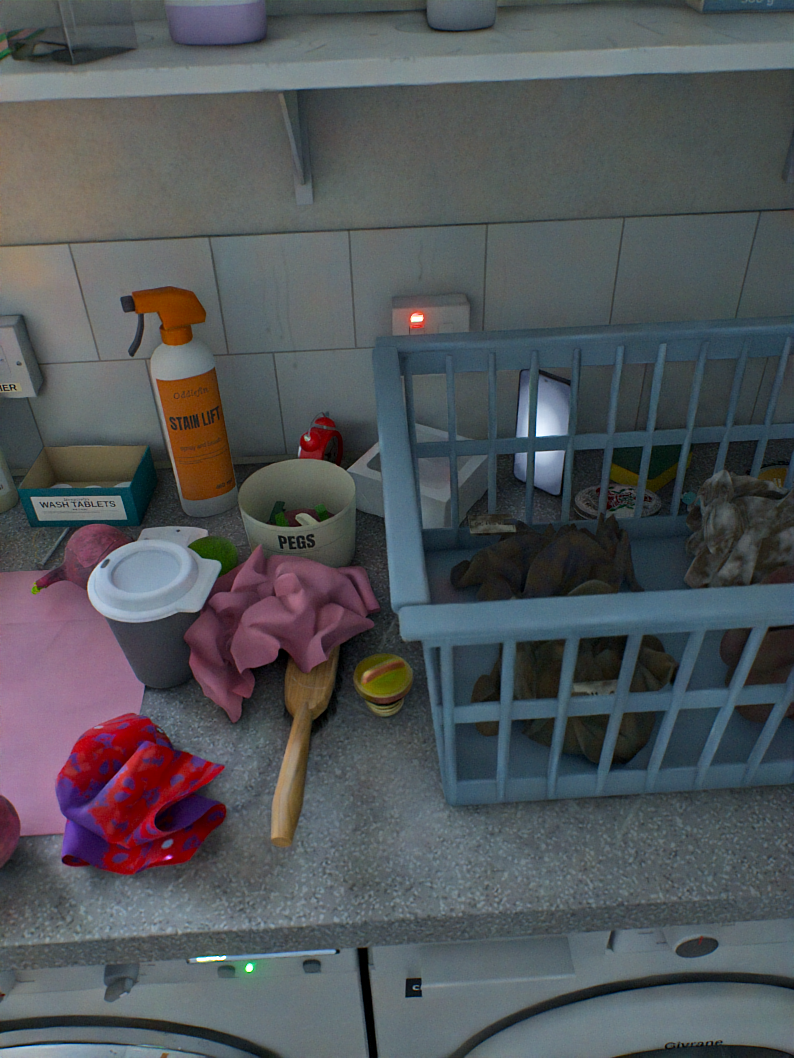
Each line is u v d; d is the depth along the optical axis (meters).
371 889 0.635
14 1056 0.779
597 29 0.682
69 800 0.662
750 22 0.688
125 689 0.794
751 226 0.938
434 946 0.739
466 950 0.736
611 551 0.815
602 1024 0.801
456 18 0.686
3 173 0.870
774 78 0.853
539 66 0.619
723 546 0.801
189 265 0.931
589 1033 0.802
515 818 0.678
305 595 0.761
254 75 0.613
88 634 0.852
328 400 1.045
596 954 0.767
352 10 0.797
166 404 0.905
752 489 0.854
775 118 0.877
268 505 0.953
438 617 0.512
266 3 0.790
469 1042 0.906
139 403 1.033
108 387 1.018
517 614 0.512
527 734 0.720
